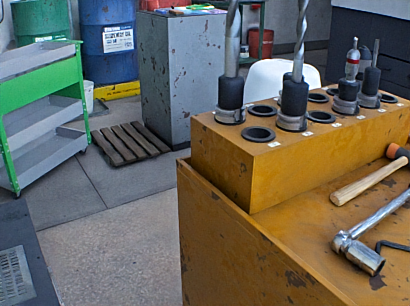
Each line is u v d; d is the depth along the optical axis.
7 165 1.881
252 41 4.755
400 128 0.885
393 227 0.640
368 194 0.738
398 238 0.613
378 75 0.807
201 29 2.284
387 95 0.918
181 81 2.365
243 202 0.684
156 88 2.523
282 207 0.701
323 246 0.601
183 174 0.811
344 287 0.519
